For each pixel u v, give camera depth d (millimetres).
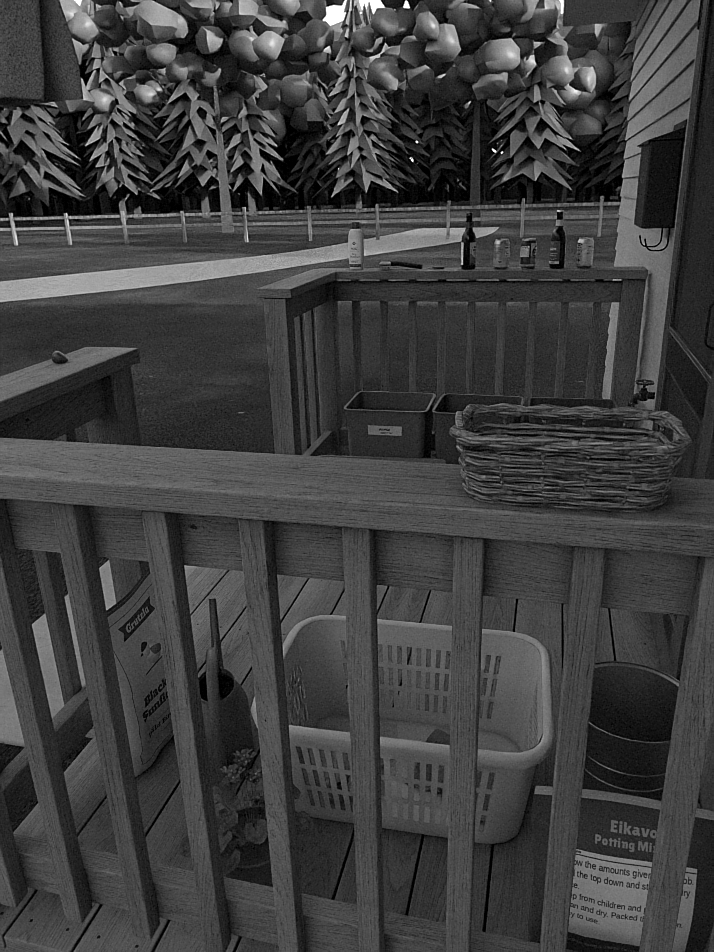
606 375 4952
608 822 1133
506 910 1379
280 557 953
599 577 816
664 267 2635
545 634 2223
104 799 1673
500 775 1419
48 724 1156
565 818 943
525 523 797
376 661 957
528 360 3290
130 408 1770
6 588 1047
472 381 3386
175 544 966
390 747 1418
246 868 1349
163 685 1764
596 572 815
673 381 2192
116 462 985
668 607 844
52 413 1529
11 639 1079
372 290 3316
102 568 3322
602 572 814
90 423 1743
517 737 1779
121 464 977
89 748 1821
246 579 937
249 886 1233
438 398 3455
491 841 1512
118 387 1715
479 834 1507
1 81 1040
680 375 2014
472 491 828
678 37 2656
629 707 1672
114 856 1297
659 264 2761
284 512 868
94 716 1092
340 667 1872
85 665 1060
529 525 797
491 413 894
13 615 1064
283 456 987
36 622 2913
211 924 1194
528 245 3074
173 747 1815
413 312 3343
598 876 1138
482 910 1381
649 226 2474
